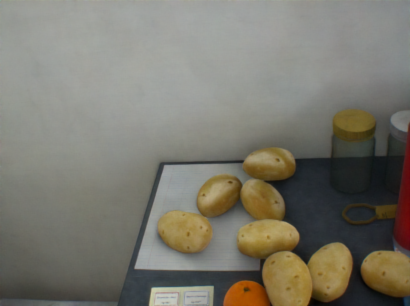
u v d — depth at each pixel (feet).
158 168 2.989
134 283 2.244
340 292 1.955
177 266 2.307
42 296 4.000
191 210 2.630
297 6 2.412
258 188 2.440
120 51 2.662
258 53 2.582
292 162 2.679
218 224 2.517
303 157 2.912
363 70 2.559
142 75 2.730
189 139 2.931
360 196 2.559
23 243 3.640
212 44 2.583
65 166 3.155
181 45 2.606
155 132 2.931
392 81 2.571
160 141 2.962
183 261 2.330
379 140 2.786
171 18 2.526
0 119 3.007
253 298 1.910
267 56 2.585
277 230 2.211
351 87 2.624
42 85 2.834
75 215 3.391
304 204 2.566
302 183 2.709
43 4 2.545
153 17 2.533
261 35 2.524
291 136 2.841
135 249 2.431
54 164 3.157
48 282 3.872
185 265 2.307
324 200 2.571
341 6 2.380
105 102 2.853
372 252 2.061
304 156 2.907
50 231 3.519
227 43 2.571
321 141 2.836
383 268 1.943
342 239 2.321
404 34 2.412
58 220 3.442
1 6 2.570
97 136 2.994
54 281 3.852
